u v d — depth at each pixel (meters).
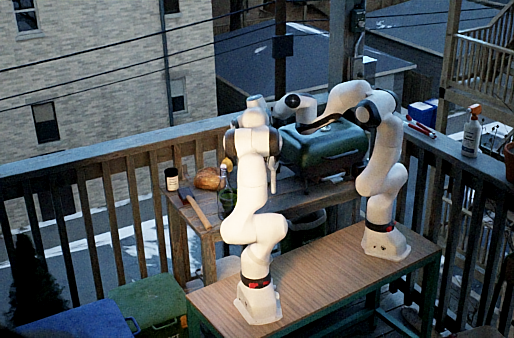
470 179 2.859
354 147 3.034
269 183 3.079
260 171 2.268
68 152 2.965
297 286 2.614
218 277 3.113
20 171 2.799
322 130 3.028
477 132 2.749
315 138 2.961
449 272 3.097
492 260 2.804
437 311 3.236
